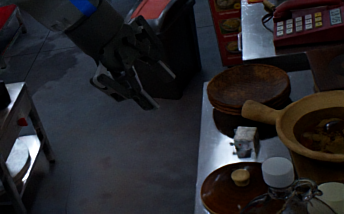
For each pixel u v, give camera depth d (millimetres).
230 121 1477
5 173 2531
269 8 1924
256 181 1239
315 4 1747
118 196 2661
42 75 3912
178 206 2485
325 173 1194
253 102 1332
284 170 858
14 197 2589
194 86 3212
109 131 3114
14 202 2606
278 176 855
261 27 1856
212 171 1344
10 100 2740
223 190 1252
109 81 804
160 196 2572
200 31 3716
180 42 3135
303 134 1276
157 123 3035
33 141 2967
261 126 1422
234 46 3136
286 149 1326
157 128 2999
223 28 3101
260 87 1512
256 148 1362
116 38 832
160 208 2510
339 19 1647
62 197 2782
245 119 1464
